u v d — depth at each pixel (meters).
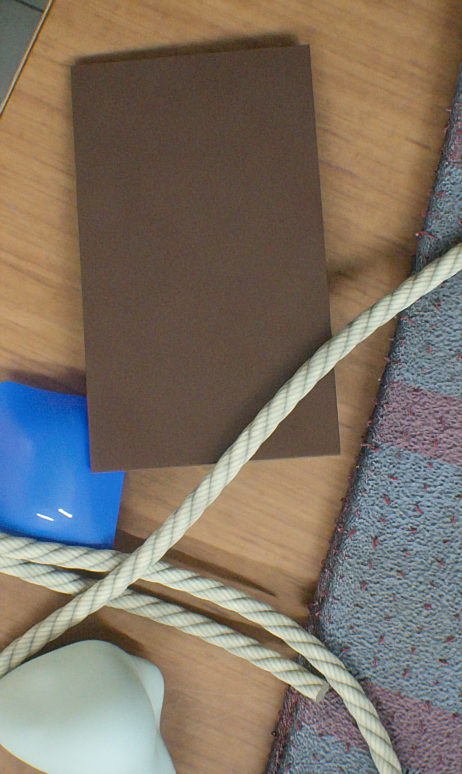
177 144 0.515
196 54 0.527
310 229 0.507
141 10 0.527
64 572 0.512
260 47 0.527
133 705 0.475
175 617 0.515
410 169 0.526
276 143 0.513
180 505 0.522
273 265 0.506
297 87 0.515
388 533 0.507
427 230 0.514
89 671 0.488
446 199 0.513
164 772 0.497
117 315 0.508
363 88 0.526
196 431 0.500
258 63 0.517
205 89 0.517
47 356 0.524
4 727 0.493
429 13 0.527
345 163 0.526
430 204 0.515
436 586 0.503
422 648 0.503
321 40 0.527
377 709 0.503
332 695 0.506
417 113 0.526
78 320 0.524
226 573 0.522
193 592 0.511
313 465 0.523
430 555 0.504
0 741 0.499
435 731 0.501
